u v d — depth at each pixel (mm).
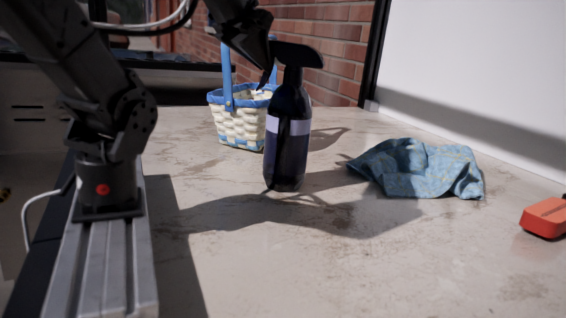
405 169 719
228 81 703
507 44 858
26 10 283
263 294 371
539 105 799
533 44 805
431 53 1069
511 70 852
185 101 1285
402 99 1190
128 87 385
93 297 292
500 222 574
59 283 304
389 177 657
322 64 535
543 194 702
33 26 292
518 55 836
